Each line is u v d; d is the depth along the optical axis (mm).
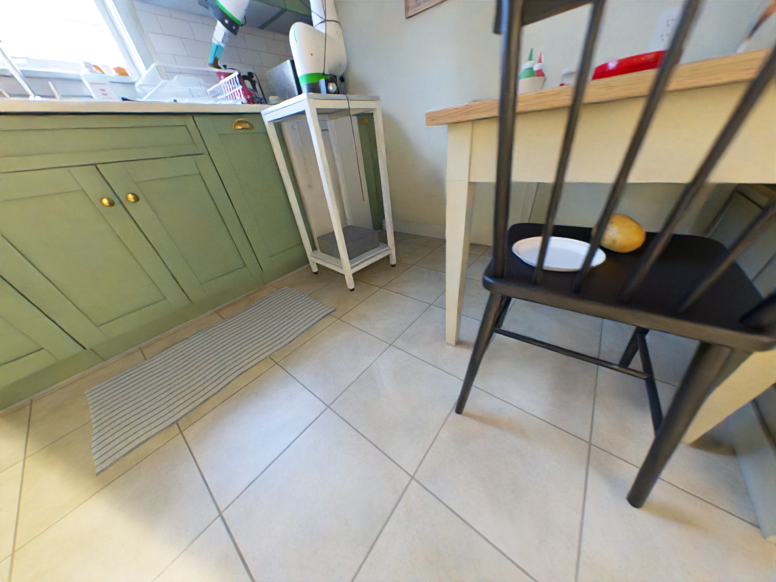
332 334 1072
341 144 1569
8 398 887
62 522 584
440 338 984
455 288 785
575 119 283
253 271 1391
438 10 1271
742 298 360
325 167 1019
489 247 1694
